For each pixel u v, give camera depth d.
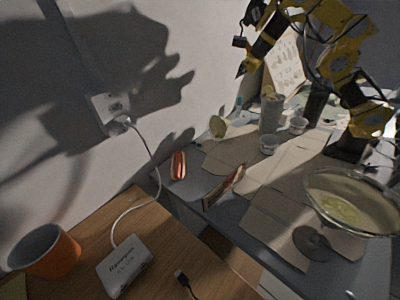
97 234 0.421
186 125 0.644
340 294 0.301
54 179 0.373
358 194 0.269
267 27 0.463
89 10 0.317
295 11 1.023
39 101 0.310
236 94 0.850
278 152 0.598
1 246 0.349
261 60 0.519
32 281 0.357
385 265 0.328
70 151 0.376
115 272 0.326
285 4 0.409
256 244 0.371
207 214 0.438
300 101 0.910
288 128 0.717
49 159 0.353
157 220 0.436
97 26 0.333
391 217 0.238
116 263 0.338
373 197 0.263
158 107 0.514
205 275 0.335
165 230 0.414
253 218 0.416
